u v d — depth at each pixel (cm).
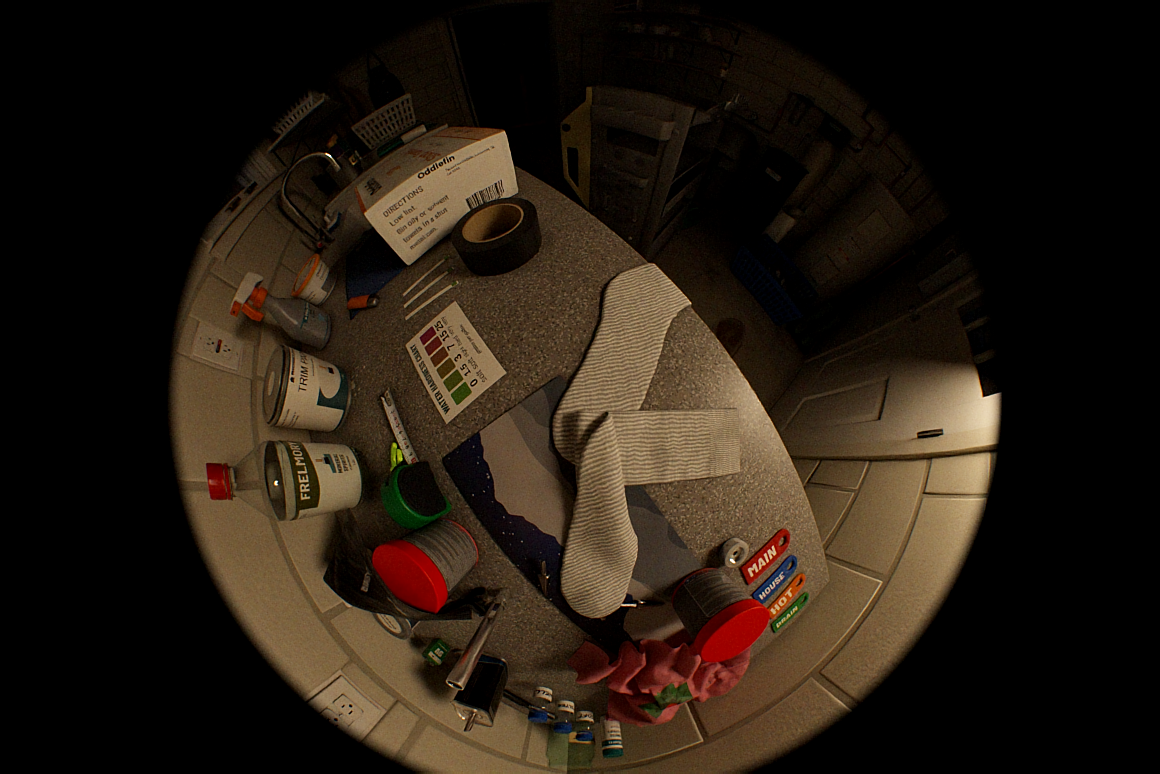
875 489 23.3
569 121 43.3
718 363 24.9
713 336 25.5
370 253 28.8
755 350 120.9
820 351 105.8
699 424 23.2
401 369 24.6
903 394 26.7
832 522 29.8
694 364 24.8
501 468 22.6
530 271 26.8
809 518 21.1
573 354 24.9
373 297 25.9
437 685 11.4
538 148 164.5
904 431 21.7
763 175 79.1
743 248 106.6
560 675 17.1
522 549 21.0
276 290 18.1
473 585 20.1
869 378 48.4
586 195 77.3
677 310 25.6
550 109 209.7
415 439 23.1
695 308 124.9
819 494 40.6
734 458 22.5
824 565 19.1
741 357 119.9
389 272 27.3
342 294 27.4
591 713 13.0
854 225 49.8
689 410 23.5
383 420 23.5
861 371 56.9
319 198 31.6
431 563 13.3
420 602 11.3
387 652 10.9
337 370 22.0
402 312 26.1
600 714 14.1
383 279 27.1
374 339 25.4
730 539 20.9
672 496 22.3
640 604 18.9
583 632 19.1
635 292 25.8
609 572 20.2
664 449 22.6
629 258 27.3
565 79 84.7
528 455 22.8
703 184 133.4
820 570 19.0
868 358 55.1
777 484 22.3
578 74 80.2
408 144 38.3
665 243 114.0
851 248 61.8
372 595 11.9
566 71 73.5
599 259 27.2
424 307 26.1
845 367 70.6
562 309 25.8
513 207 23.8
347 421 23.3
